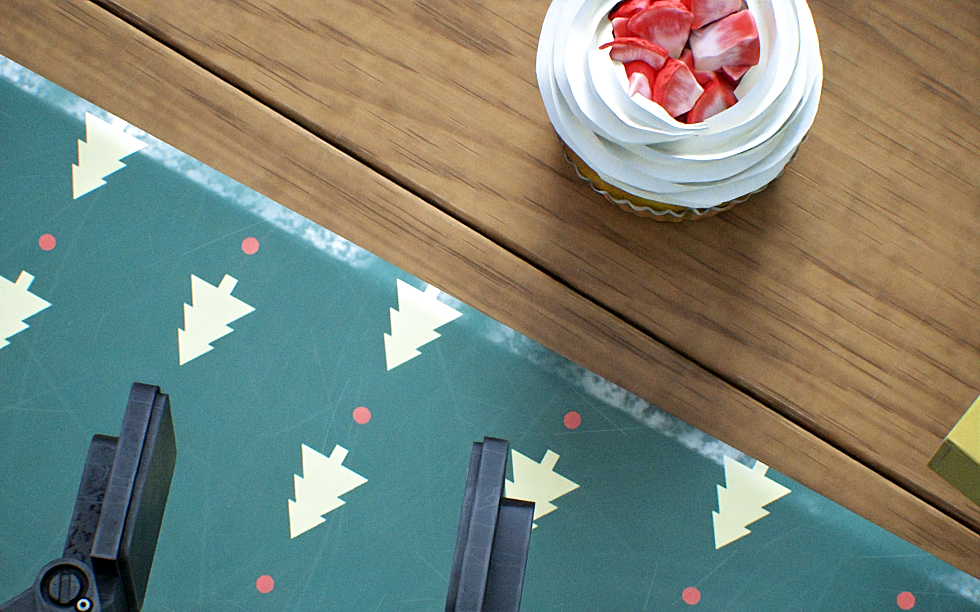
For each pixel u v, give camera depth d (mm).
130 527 485
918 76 609
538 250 603
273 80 616
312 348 600
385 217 607
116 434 598
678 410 593
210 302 604
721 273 600
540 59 575
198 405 598
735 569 584
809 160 605
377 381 598
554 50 570
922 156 604
